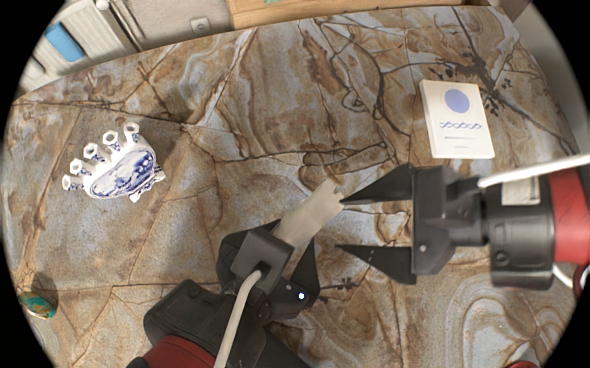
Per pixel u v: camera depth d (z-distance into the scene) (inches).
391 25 30.54
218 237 23.33
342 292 22.63
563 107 34.45
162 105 26.40
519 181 8.09
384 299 22.62
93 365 19.88
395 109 27.45
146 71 27.40
